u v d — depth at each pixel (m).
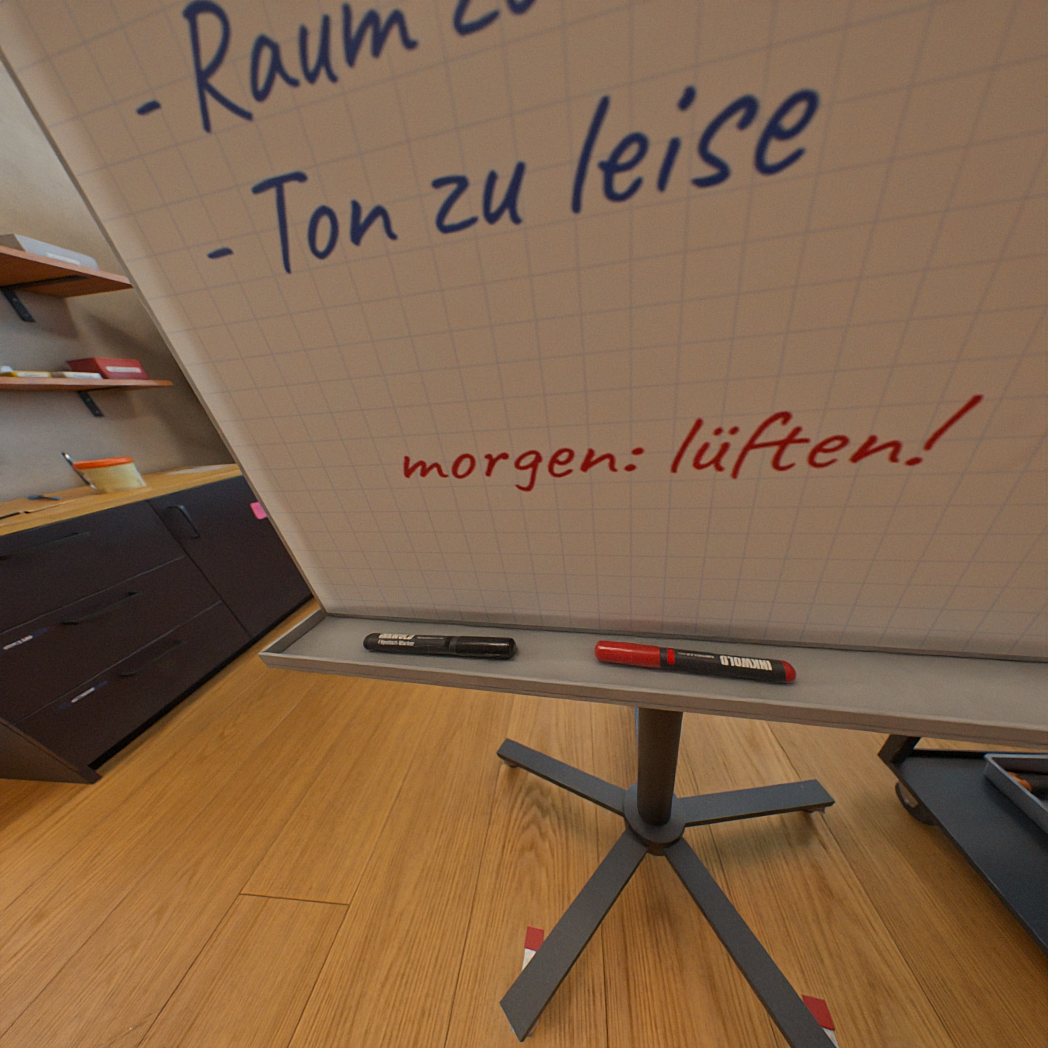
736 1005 0.476
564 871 0.623
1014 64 0.126
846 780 0.726
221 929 0.587
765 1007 0.431
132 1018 0.506
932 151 0.139
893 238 0.154
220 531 1.163
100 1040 0.490
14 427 1.025
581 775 0.689
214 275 0.214
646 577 0.270
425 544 0.294
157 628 0.975
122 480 0.998
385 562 0.314
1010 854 0.526
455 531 0.281
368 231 0.188
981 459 0.190
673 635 0.299
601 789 0.660
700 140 0.149
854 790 0.707
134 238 0.212
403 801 0.755
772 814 0.621
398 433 0.246
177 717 1.019
